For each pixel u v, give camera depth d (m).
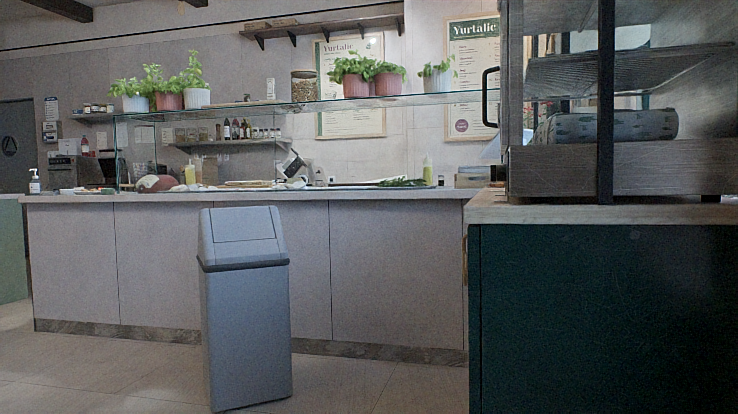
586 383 0.733
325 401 2.041
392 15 4.472
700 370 0.690
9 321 3.350
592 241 0.717
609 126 0.701
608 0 0.690
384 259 2.427
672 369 0.699
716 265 0.675
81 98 5.820
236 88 5.248
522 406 0.761
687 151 0.691
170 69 5.457
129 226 2.837
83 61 5.775
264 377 2.010
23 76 6.039
